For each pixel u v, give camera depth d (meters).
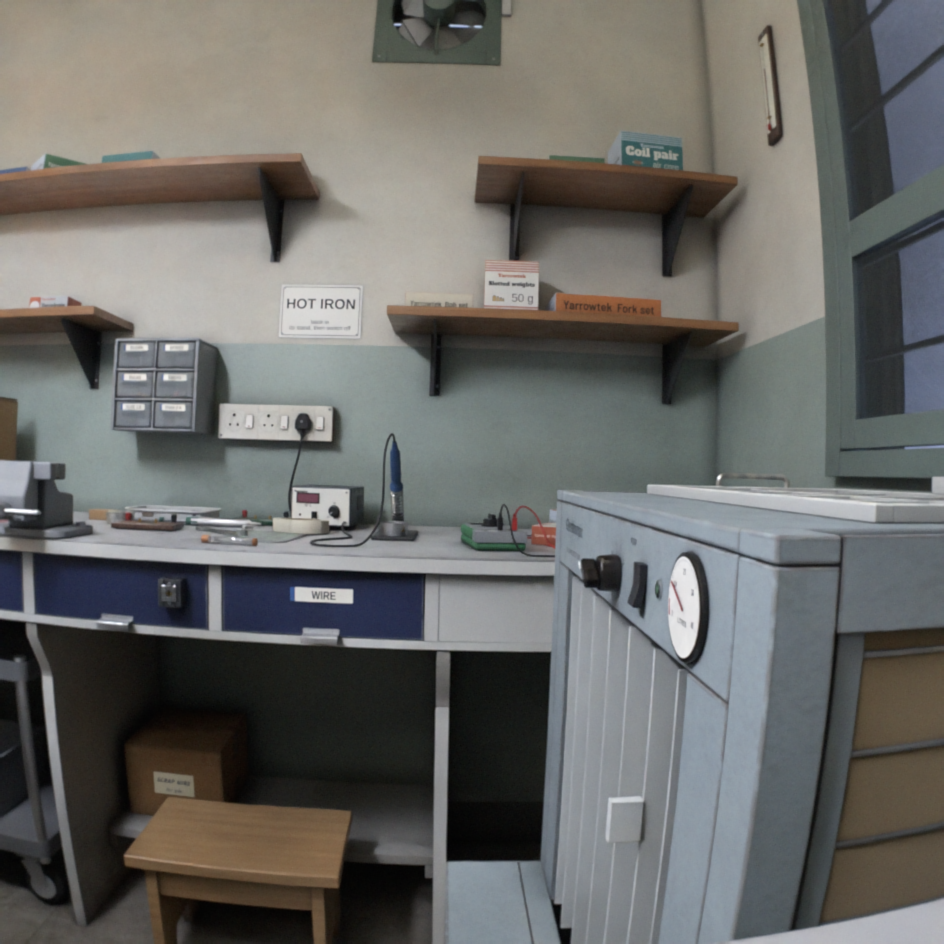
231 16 1.726
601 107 1.761
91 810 1.271
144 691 1.597
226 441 1.722
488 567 1.133
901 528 0.316
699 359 1.766
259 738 1.720
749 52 1.479
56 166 1.519
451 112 1.747
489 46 1.747
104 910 1.238
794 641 0.272
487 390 1.746
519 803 1.743
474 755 1.739
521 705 1.744
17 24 1.701
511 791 1.742
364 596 1.145
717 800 0.312
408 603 1.147
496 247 1.749
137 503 1.712
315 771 1.724
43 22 1.704
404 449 1.738
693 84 1.771
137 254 1.715
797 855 0.272
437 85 1.746
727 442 1.688
